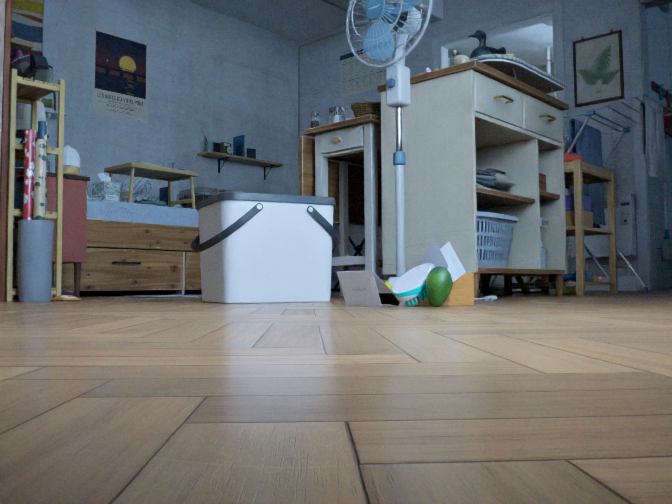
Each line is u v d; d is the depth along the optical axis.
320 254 2.138
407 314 1.213
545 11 5.106
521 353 0.515
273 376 0.396
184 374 0.406
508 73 2.702
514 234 2.793
